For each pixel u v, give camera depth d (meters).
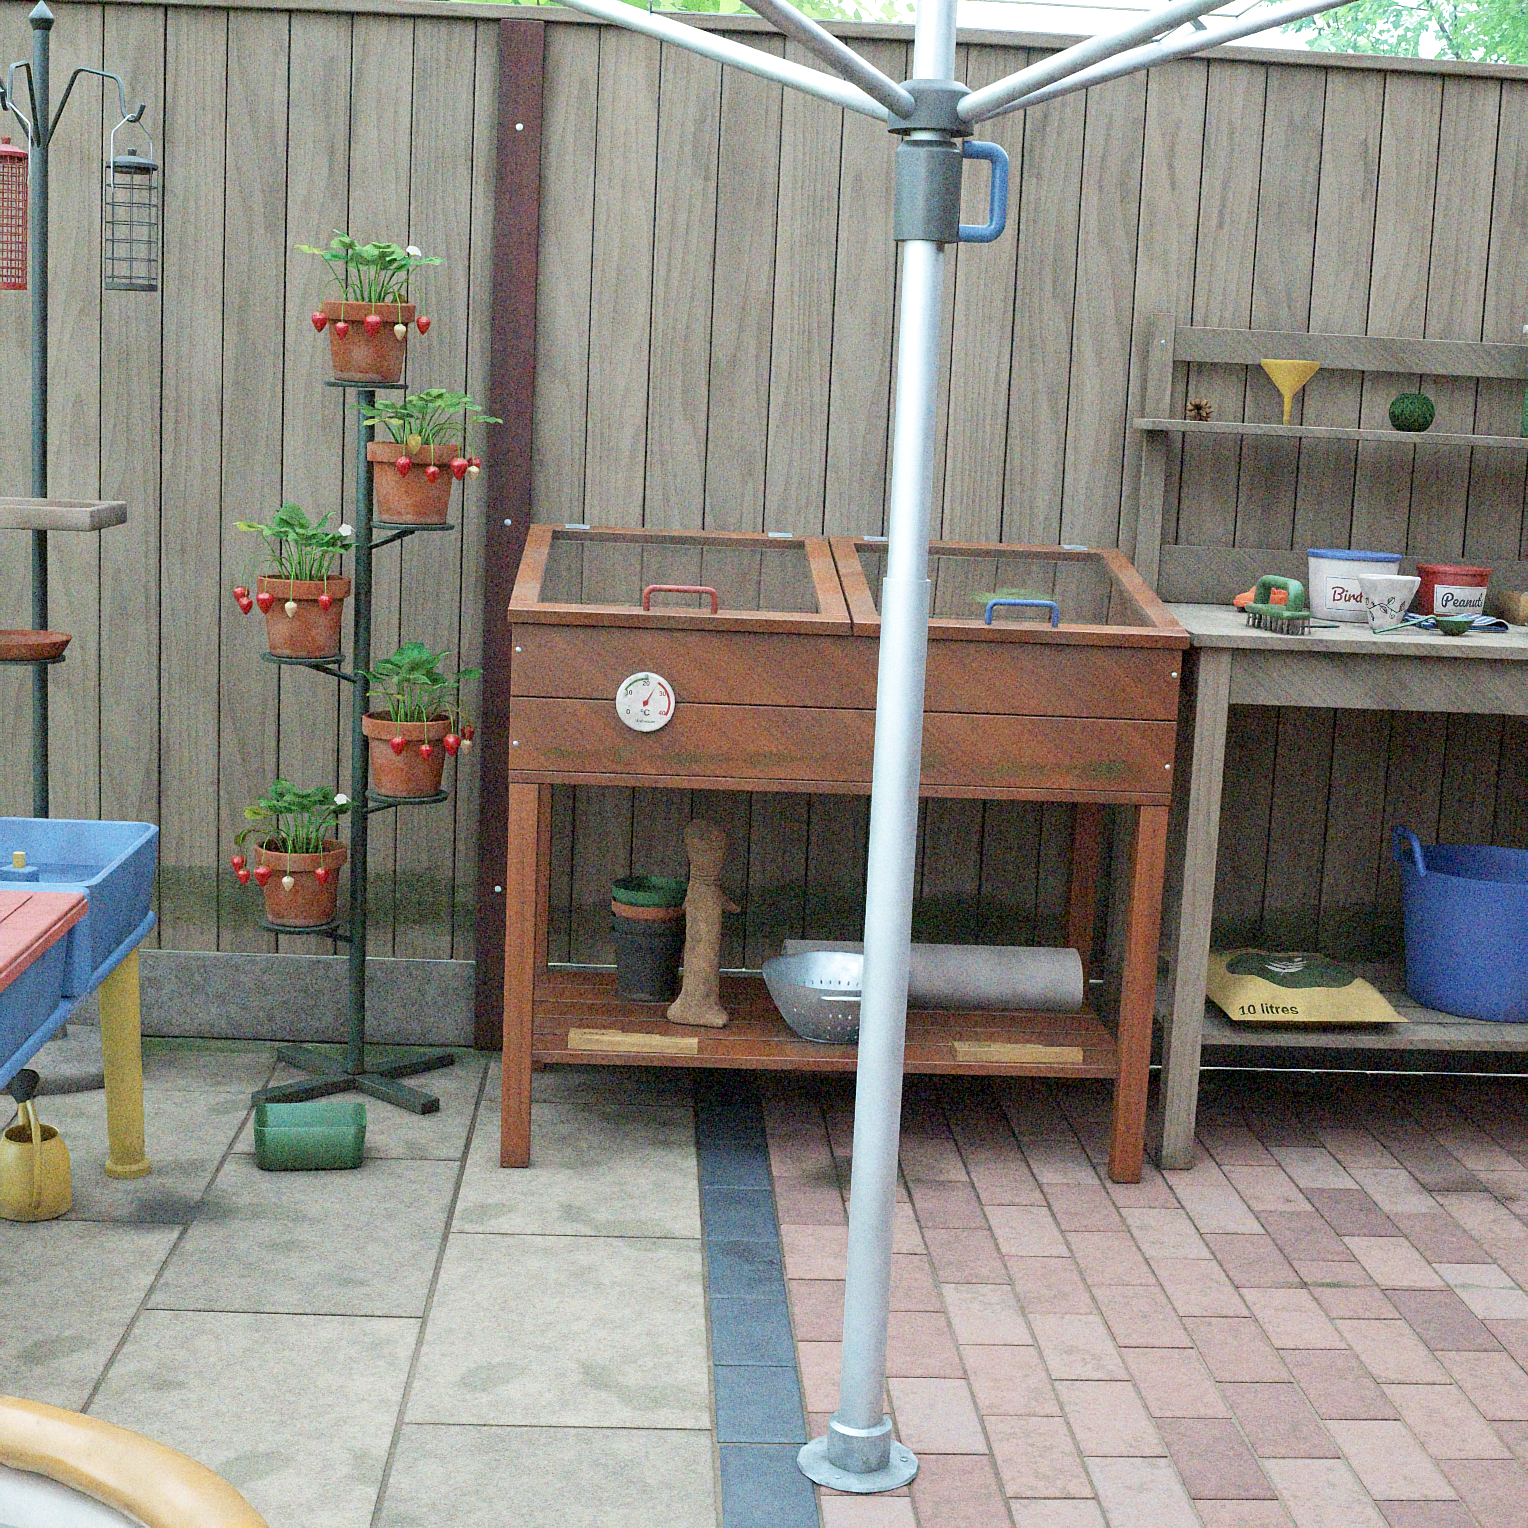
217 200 3.781
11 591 3.868
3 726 3.904
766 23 3.764
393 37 3.752
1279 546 3.964
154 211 3.777
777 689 3.318
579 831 3.983
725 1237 3.178
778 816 3.998
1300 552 3.922
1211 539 3.957
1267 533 3.960
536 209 3.783
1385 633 3.528
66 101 3.742
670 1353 2.779
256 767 3.936
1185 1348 2.871
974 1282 3.058
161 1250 3.026
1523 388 3.941
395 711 3.584
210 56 3.742
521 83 3.749
